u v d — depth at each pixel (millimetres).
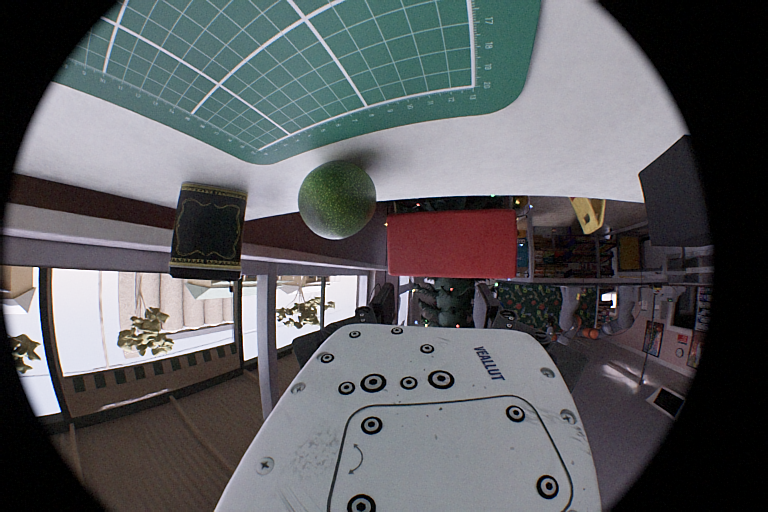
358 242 1214
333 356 74
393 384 55
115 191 144
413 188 185
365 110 85
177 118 73
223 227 182
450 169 141
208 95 65
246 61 52
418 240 552
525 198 548
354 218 122
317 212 115
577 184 117
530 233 1461
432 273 543
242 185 180
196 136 93
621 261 2229
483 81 57
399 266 582
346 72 63
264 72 59
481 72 53
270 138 107
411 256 565
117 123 61
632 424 948
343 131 103
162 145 95
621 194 103
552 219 2107
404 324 3001
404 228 567
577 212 666
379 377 59
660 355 1718
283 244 644
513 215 435
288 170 155
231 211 186
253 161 132
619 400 1511
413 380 54
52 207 113
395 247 583
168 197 190
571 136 71
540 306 2301
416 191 191
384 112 86
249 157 126
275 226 608
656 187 52
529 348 59
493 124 84
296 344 109
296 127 98
